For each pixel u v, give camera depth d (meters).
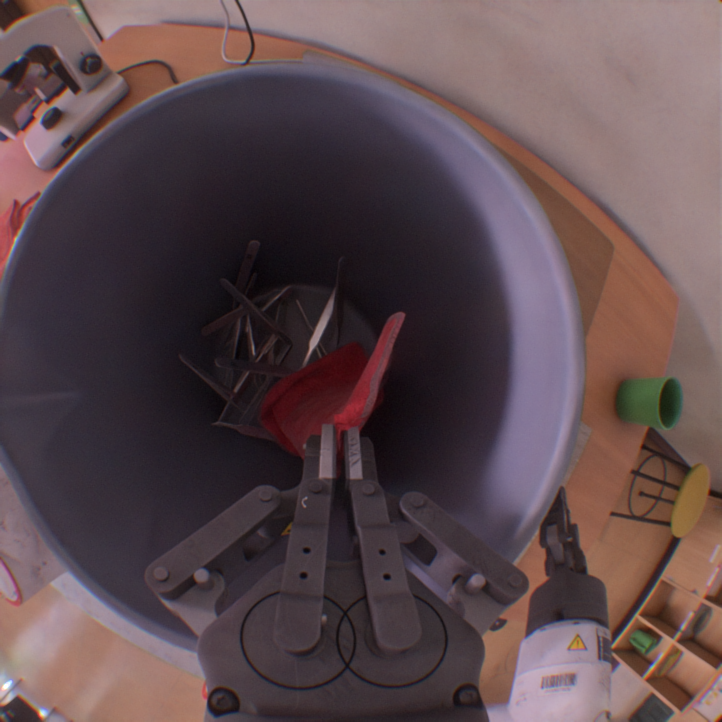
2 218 0.336
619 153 0.345
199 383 0.338
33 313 0.129
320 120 0.154
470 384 0.209
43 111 0.367
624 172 0.369
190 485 0.236
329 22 0.379
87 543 0.120
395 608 0.072
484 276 0.177
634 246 0.443
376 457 0.297
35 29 0.132
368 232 0.255
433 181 0.164
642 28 0.137
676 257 0.421
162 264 0.233
